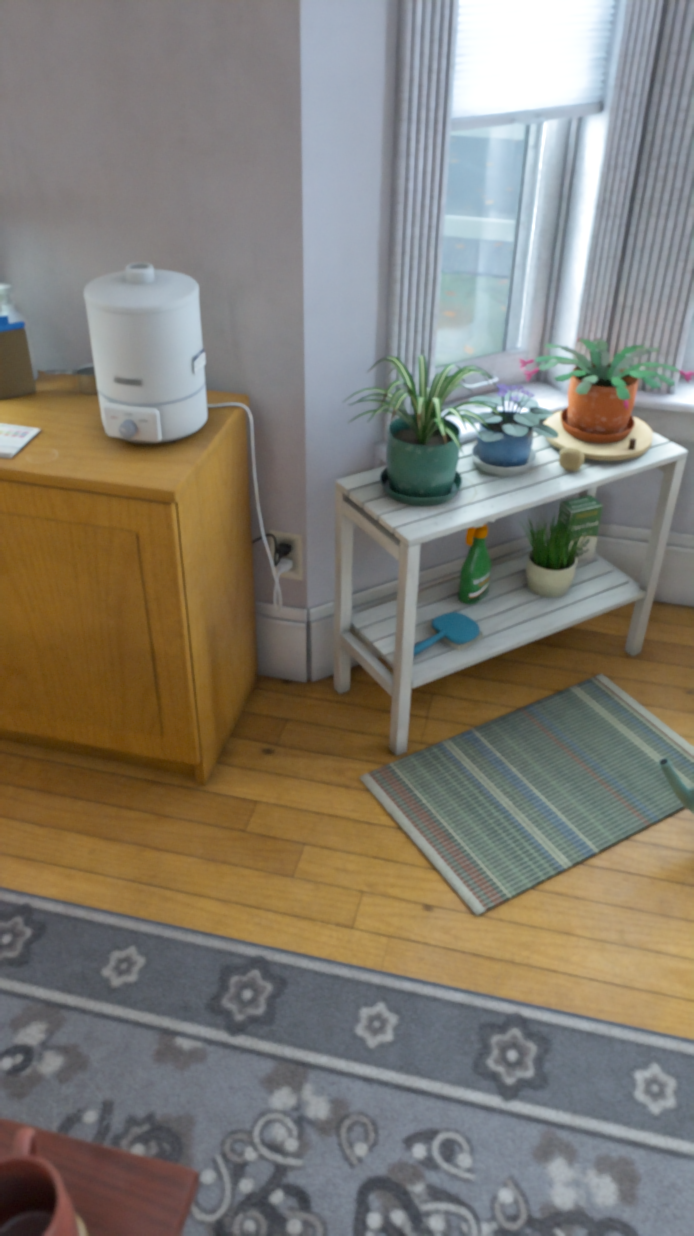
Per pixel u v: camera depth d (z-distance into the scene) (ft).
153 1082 5.191
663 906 6.136
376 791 6.835
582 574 7.852
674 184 6.798
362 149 5.769
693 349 7.703
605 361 6.973
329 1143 4.956
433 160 5.973
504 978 5.728
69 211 6.108
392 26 5.490
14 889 6.177
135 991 5.604
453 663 6.966
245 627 7.227
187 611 6.020
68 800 6.762
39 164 5.986
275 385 6.443
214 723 6.861
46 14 5.499
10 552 5.980
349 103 5.589
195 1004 5.545
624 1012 5.568
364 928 5.983
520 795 6.822
